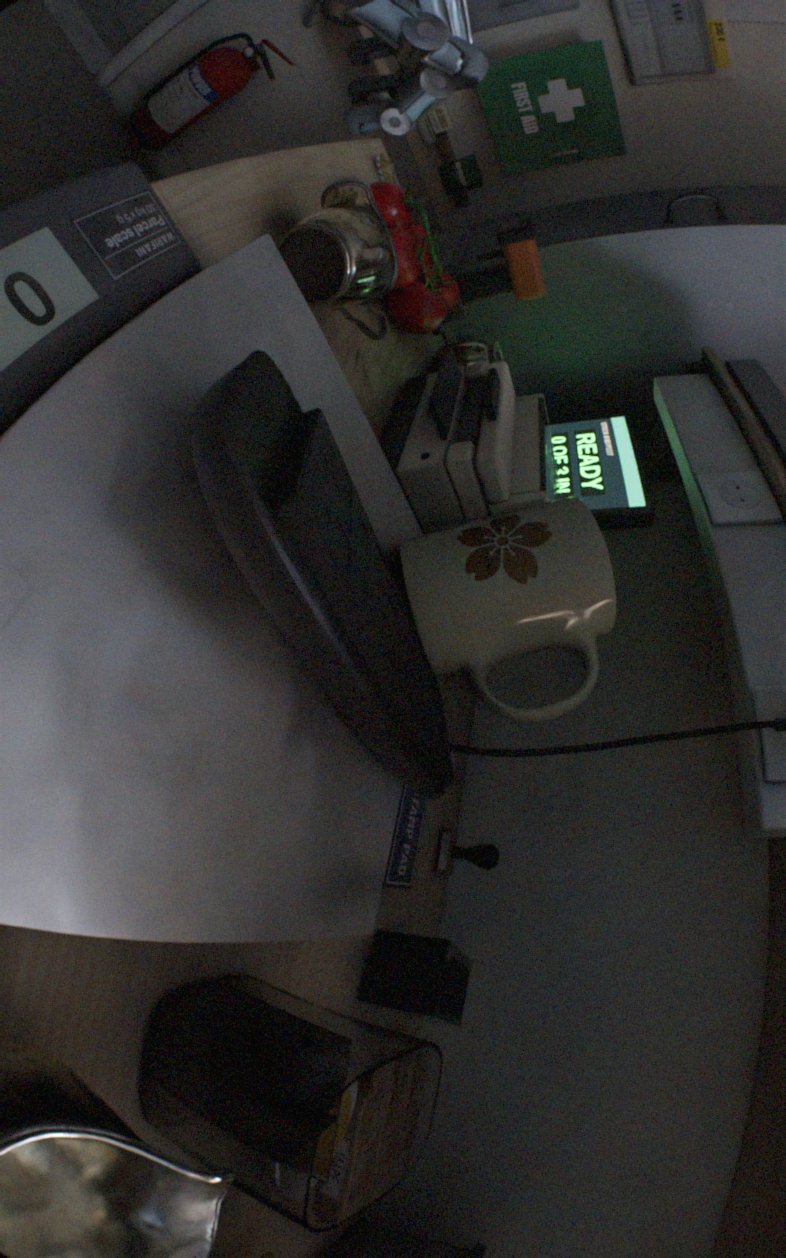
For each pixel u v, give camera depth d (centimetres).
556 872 52.0
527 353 70.8
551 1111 34.9
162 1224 5.8
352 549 16.1
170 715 13.9
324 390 22.9
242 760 16.9
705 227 43.5
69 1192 5.7
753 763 29.7
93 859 10.5
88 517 11.1
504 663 71.7
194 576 15.1
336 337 32.5
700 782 50.6
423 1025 46.2
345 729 24.3
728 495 42.1
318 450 14.7
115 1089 11.9
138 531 12.8
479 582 25.6
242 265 16.2
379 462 29.2
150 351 12.6
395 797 29.9
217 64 56.3
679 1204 22.0
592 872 50.3
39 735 9.6
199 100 65.1
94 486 11.2
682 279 51.6
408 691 19.6
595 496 58.7
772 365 57.6
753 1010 33.0
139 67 59.6
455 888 55.5
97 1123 6.3
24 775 9.1
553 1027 41.1
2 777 8.5
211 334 15.1
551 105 62.8
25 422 9.0
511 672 70.4
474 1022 44.5
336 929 22.1
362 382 36.6
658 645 63.1
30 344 9.3
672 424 52.7
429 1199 31.2
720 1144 25.0
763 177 65.2
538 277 46.6
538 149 73.4
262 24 53.5
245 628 17.5
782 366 57.0
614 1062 36.1
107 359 11.1
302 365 20.9
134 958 15.0
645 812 51.7
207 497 11.7
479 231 73.9
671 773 52.9
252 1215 15.5
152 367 12.7
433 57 9.2
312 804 21.1
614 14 42.1
